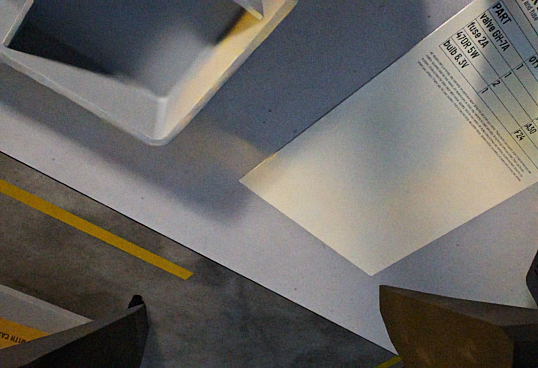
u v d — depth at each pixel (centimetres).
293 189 34.8
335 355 215.2
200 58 27.5
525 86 30.4
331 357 216.1
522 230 39.1
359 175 34.3
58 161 32.2
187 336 199.6
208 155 32.6
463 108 31.2
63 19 25.9
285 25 27.2
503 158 34.1
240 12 26.0
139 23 26.2
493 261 41.3
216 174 33.7
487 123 32.1
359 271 41.2
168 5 25.7
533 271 41.2
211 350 207.2
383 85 29.8
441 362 13.5
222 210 35.9
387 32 27.8
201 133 31.5
